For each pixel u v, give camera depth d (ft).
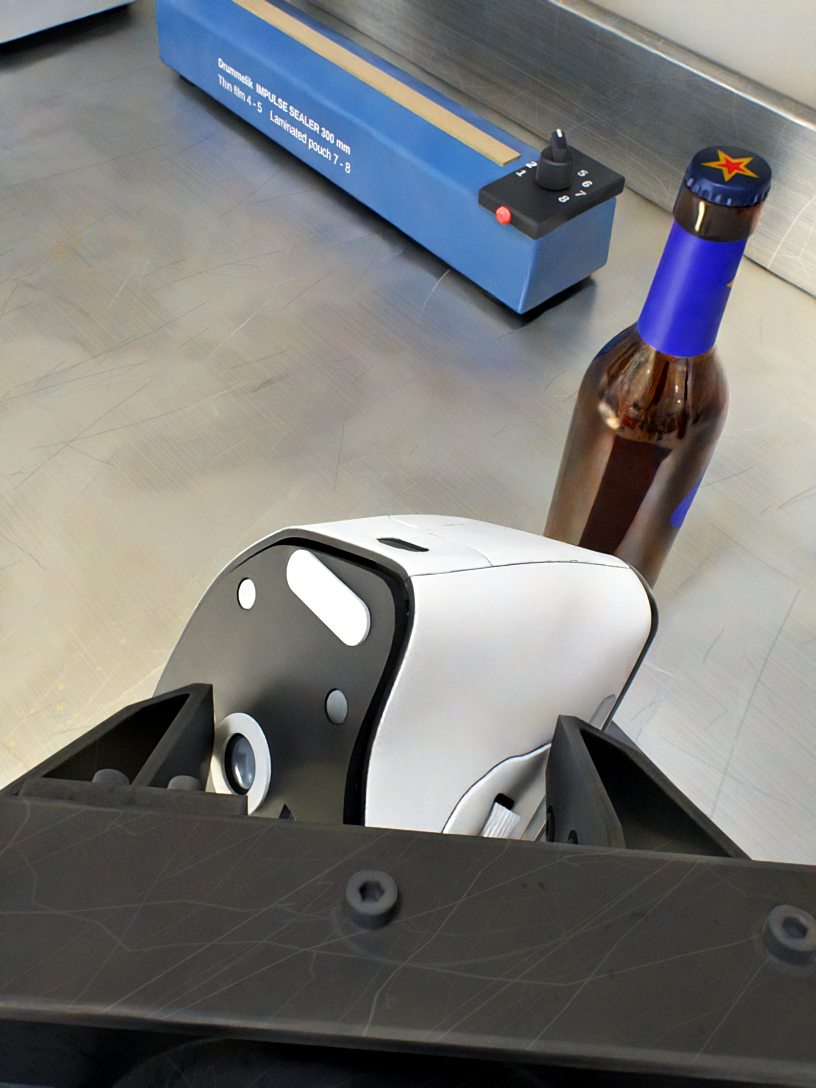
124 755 0.480
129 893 0.270
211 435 1.732
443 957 0.261
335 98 2.068
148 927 0.261
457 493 1.664
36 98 2.435
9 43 2.609
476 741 0.489
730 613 1.526
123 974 0.249
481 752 0.493
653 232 2.153
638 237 2.140
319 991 0.250
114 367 1.835
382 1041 0.242
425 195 1.963
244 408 1.777
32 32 2.555
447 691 0.467
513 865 0.289
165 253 2.057
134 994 0.245
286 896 0.273
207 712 0.512
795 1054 0.246
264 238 2.099
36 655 1.444
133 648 1.456
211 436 1.731
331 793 0.466
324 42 2.164
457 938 0.266
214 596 0.555
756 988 0.261
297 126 2.186
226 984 0.249
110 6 2.651
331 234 2.115
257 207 2.170
